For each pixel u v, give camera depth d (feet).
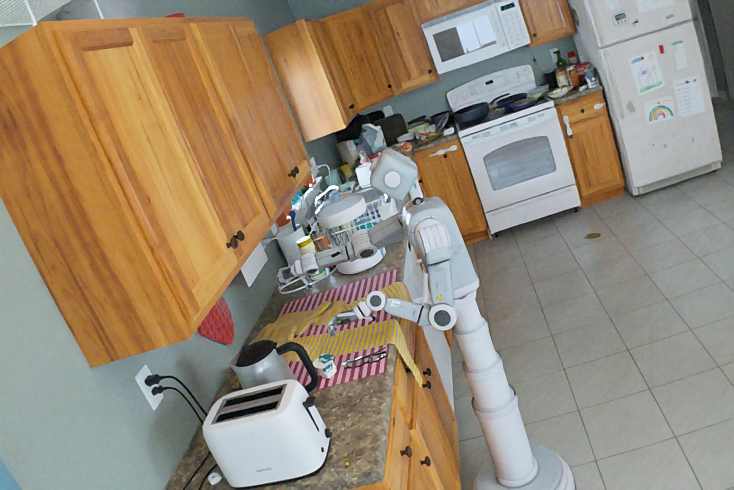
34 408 3.795
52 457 3.799
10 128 3.848
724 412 6.862
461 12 13.992
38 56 3.639
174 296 4.251
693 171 13.636
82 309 4.311
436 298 5.438
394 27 14.553
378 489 4.279
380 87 14.862
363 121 15.565
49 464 3.749
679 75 12.706
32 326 4.025
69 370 4.259
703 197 12.673
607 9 12.417
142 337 4.330
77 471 3.982
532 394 8.920
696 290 9.573
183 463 5.161
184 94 5.327
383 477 4.185
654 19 12.342
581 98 13.710
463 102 15.692
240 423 4.246
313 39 12.125
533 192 14.492
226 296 7.203
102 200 3.962
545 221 15.046
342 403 5.171
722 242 10.598
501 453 6.528
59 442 3.914
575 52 15.175
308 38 12.057
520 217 14.768
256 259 7.499
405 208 5.963
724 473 6.024
